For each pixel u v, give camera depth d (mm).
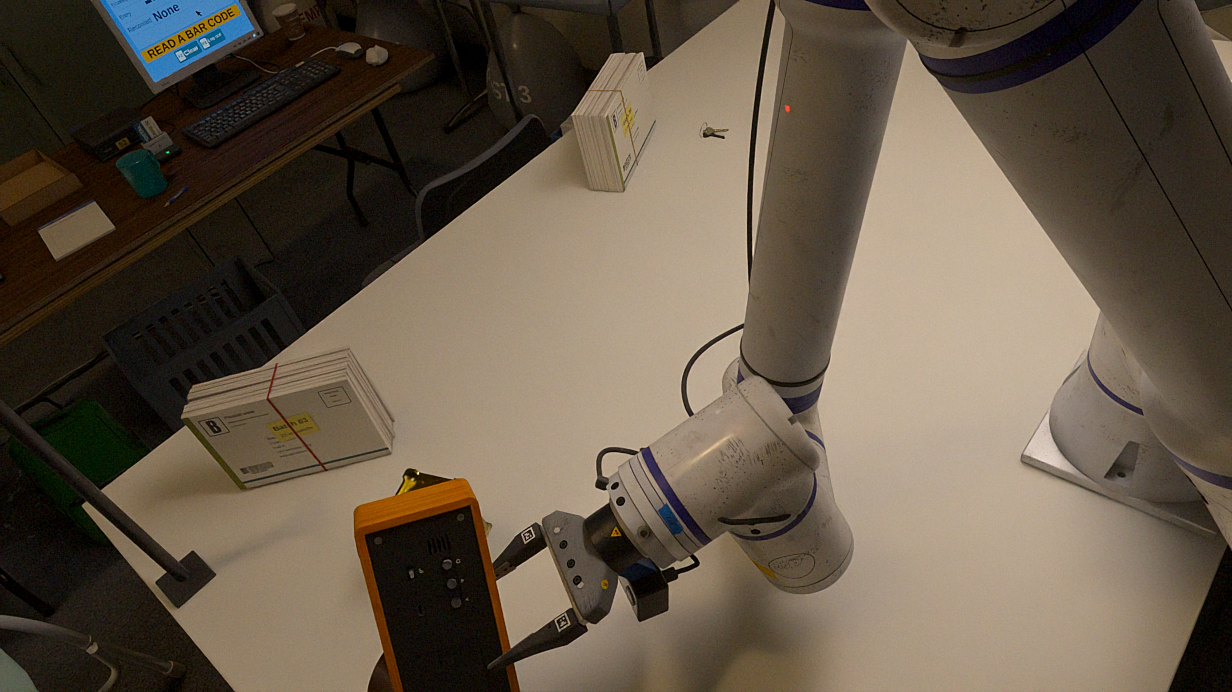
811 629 888
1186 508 885
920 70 1648
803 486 714
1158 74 398
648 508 680
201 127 2247
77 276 1868
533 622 959
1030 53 389
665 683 878
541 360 1270
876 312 1201
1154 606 835
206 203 2053
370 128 3807
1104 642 820
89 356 2961
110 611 2132
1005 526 927
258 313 2563
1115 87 398
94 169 2256
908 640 860
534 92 3208
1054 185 454
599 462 734
